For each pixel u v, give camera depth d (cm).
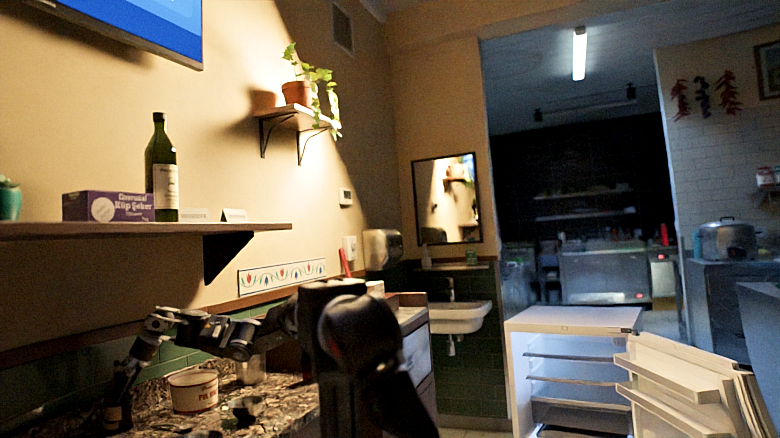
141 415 110.7
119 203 99.0
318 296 75.8
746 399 135.9
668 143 409.3
